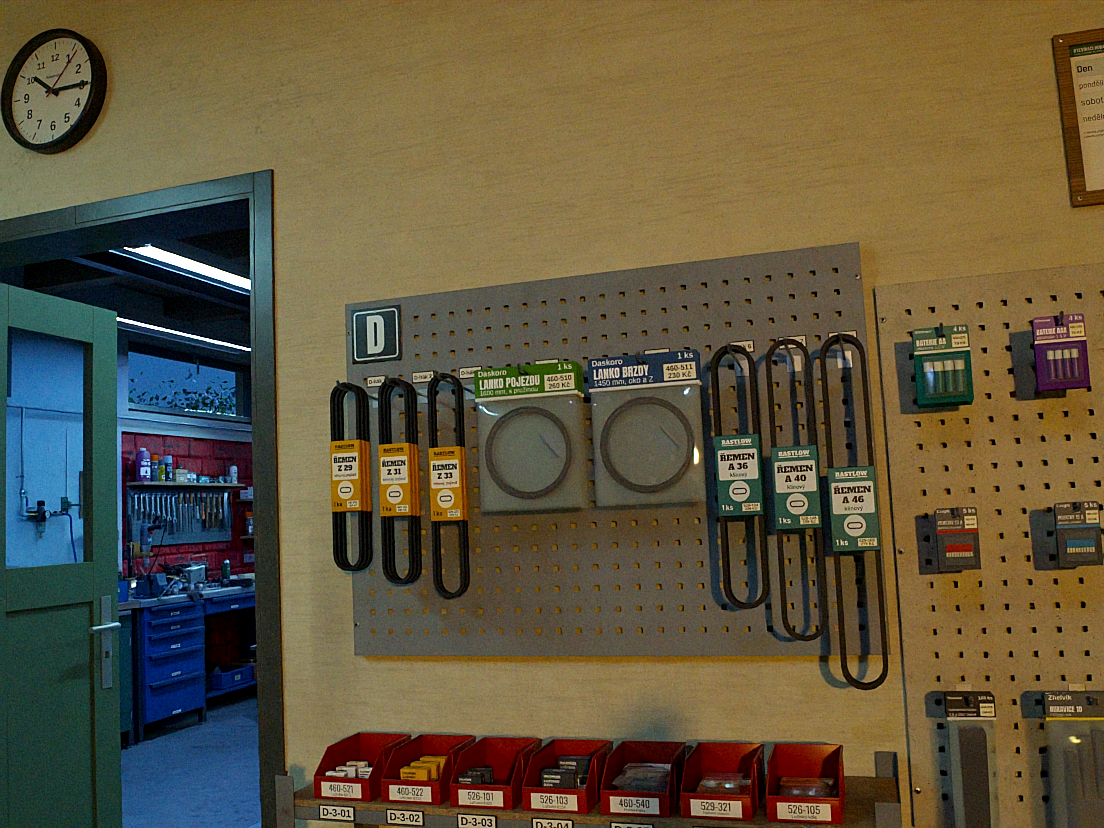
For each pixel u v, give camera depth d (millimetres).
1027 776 1544
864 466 1527
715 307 1766
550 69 1930
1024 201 1637
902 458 1645
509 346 1909
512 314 1889
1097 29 1605
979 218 1657
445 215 1976
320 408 2030
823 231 1739
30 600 2762
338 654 1971
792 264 1729
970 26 1686
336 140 2072
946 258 1669
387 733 1792
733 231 1789
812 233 1744
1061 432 1571
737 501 1590
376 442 1958
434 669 1903
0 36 2414
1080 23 1630
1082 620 1538
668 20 1862
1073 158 1602
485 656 1872
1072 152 1603
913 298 1660
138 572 7103
